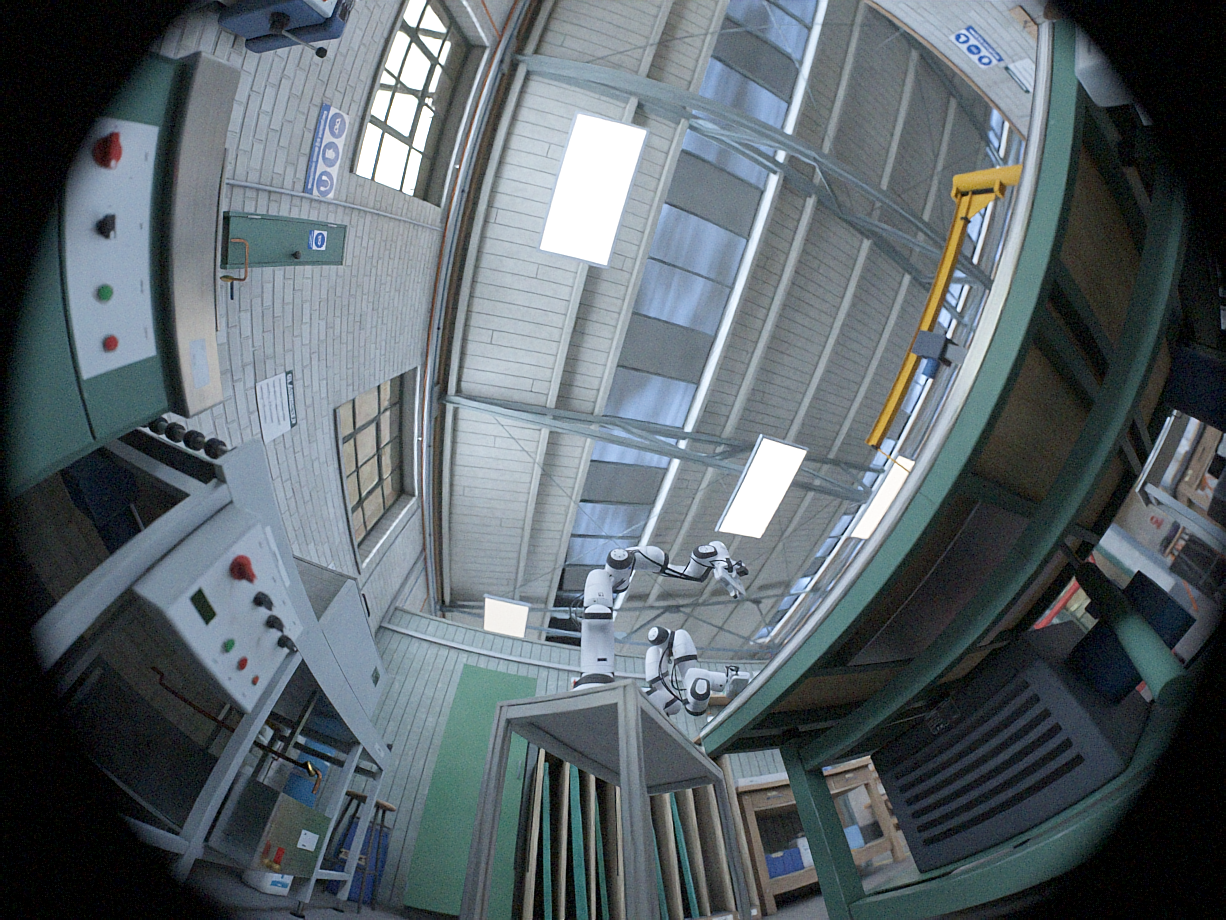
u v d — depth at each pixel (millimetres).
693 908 993
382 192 1467
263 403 1125
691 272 3499
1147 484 643
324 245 953
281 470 1321
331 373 1589
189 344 383
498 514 4265
